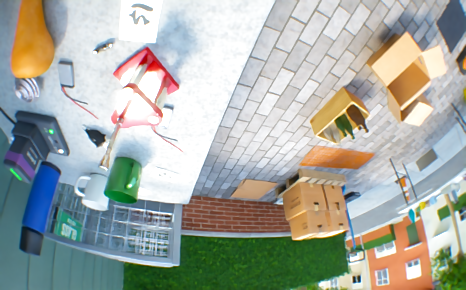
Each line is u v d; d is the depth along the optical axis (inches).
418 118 42.66
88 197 15.01
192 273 83.91
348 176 91.99
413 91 31.98
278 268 99.04
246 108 51.81
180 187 19.51
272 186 94.27
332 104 47.47
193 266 86.82
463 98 36.07
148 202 37.22
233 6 5.99
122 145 13.17
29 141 8.80
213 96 10.01
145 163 15.41
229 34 7.08
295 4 27.67
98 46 6.62
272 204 115.05
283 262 101.63
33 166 9.69
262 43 35.72
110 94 9.17
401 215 290.21
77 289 26.07
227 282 86.98
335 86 44.54
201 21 6.50
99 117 10.53
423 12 19.01
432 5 15.59
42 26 3.99
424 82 28.50
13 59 3.47
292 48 36.42
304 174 79.69
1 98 6.65
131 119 7.28
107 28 5.99
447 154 78.47
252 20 6.53
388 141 65.49
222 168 78.92
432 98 41.84
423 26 22.32
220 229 96.52
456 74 28.96
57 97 8.48
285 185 95.81
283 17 30.34
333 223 76.46
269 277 94.51
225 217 101.15
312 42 34.60
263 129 59.39
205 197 103.90
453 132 57.05
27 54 3.85
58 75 7.25
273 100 49.52
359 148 69.61
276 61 39.46
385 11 23.87
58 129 10.43
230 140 63.65
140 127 11.70
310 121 55.52
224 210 103.24
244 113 53.41
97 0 4.71
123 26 6.03
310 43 34.87
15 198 12.31
